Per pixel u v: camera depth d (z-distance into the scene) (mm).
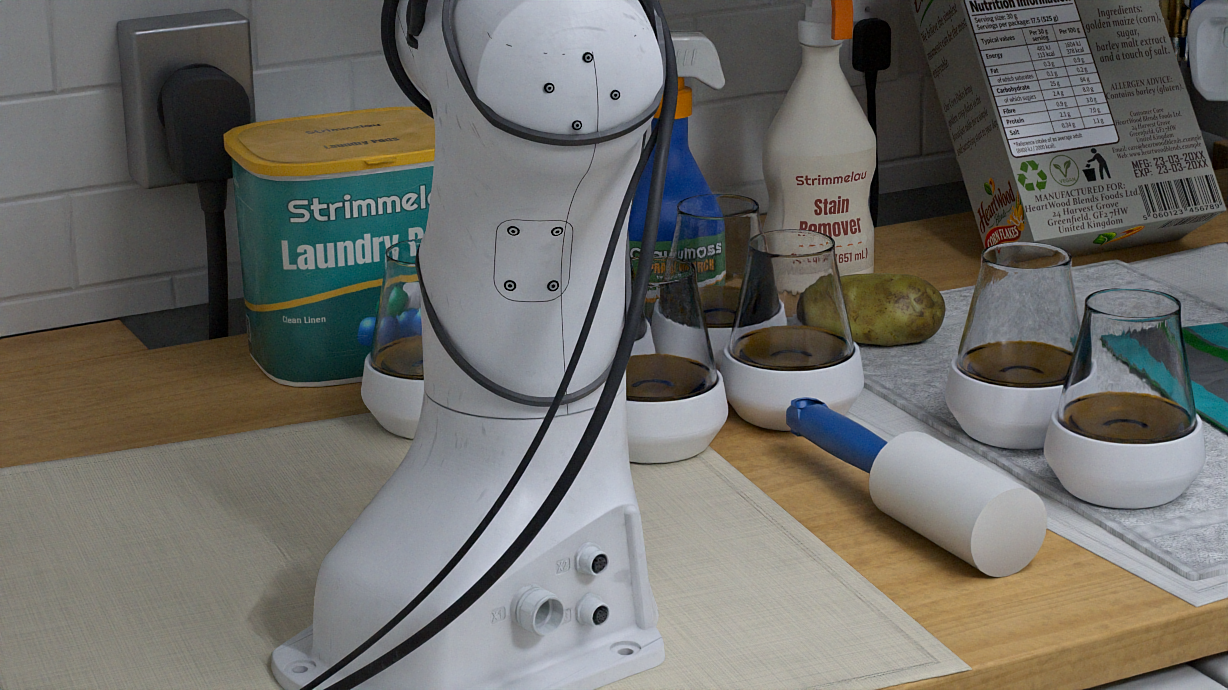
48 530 1540
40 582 1468
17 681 1350
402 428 1662
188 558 1497
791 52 2122
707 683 1336
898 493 1496
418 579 1298
